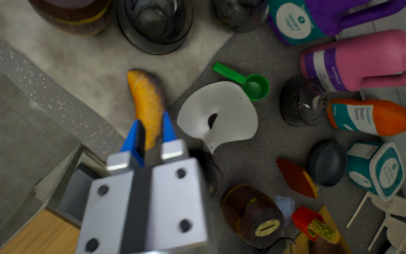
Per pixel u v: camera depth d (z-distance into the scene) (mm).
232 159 491
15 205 1090
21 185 1090
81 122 361
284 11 428
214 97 426
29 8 315
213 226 493
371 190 622
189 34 415
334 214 667
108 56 364
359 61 409
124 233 97
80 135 363
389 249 781
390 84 414
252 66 482
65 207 957
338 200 666
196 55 425
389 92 578
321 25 396
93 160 1072
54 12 246
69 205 963
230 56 457
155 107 361
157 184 119
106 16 292
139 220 101
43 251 480
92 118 367
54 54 334
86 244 101
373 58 386
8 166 1059
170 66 408
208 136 436
